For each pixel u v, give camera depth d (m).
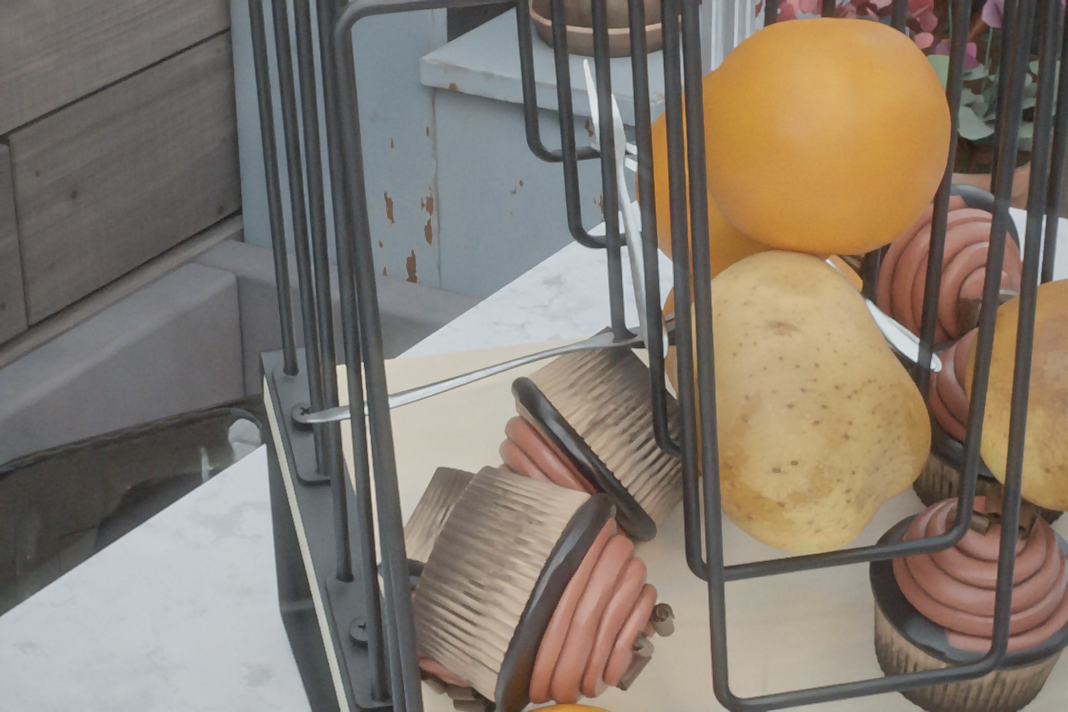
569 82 0.830
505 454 0.830
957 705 0.800
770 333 0.723
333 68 0.630
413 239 2.040
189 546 0.993
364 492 0.762
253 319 2.013
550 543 0.708
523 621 0.703
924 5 1.867
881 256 0.885
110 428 1.900
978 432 0.750
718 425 0.723
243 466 1.050
